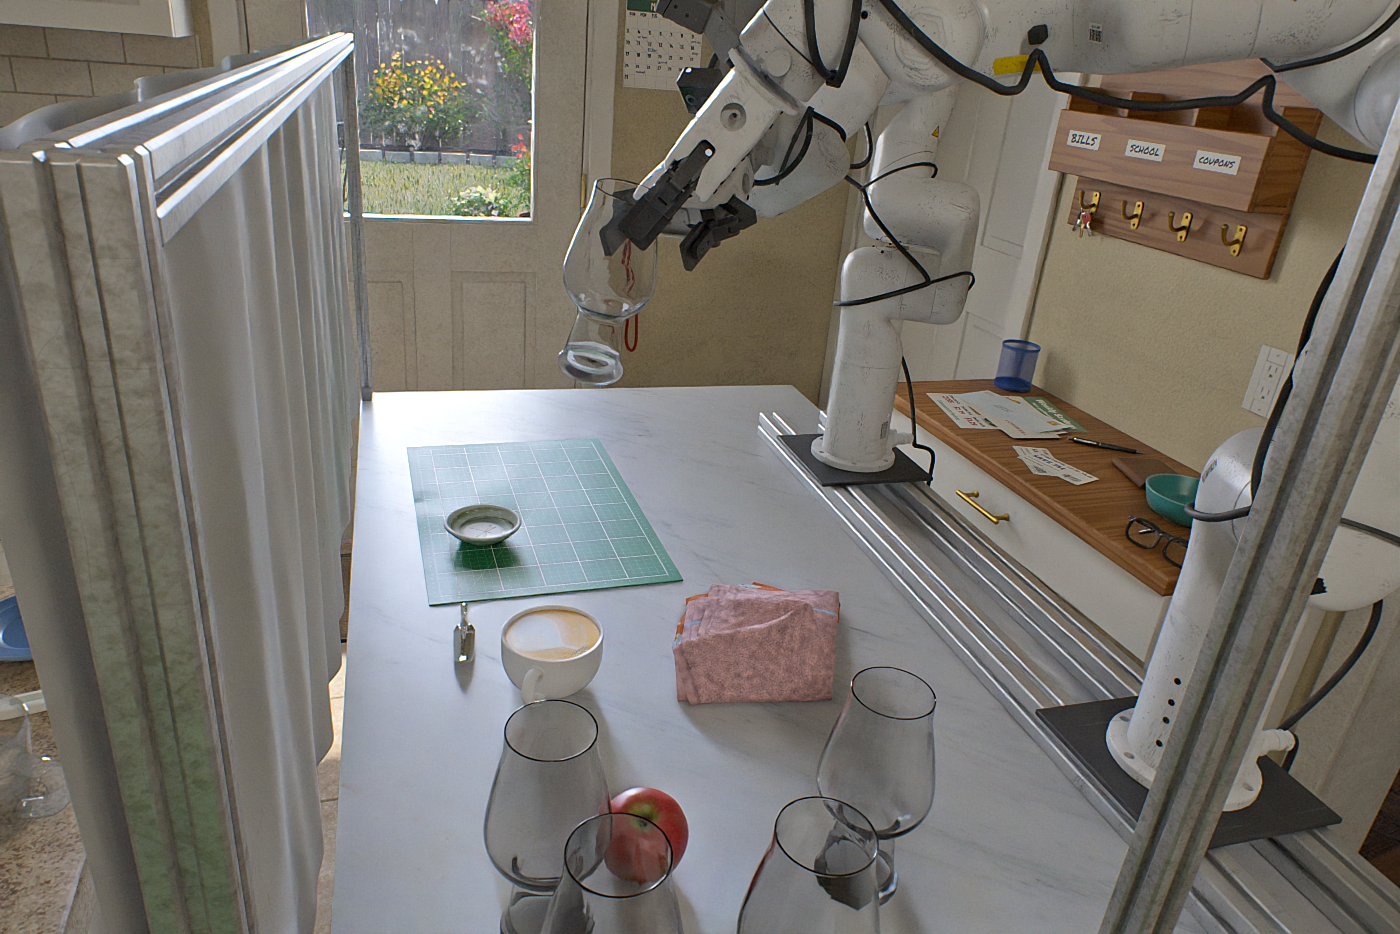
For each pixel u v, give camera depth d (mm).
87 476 179
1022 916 736
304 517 761
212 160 248
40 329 167
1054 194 2050
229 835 224
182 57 2205
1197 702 372
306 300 817
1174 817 385
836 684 990
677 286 2837
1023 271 2154
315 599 793
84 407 175
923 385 2088
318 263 975
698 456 1510
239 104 289
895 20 683
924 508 1318
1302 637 1541
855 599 1149
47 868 622
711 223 926
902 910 732
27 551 186
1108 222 1906
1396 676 1474
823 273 2974
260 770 473
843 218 2919
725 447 1553
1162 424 1827
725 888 737
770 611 1002
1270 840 810
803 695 941
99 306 172
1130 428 1903
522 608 1072
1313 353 318
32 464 187
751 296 2928
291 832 605
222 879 226
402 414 1570
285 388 632
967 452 1791
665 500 1355
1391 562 632
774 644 966
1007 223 2411
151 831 215
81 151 165
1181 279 1765
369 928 679
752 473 1467
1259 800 811
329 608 908
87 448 177
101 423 180
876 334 1321
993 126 2436
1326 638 1538
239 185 520
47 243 162
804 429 1658
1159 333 1821
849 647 1054
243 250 521
